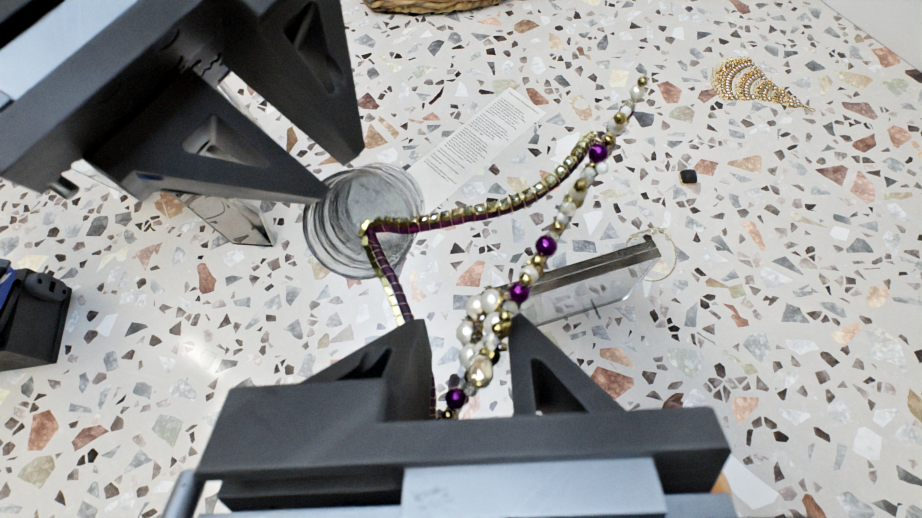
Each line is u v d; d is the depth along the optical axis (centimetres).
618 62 75.3
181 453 53.2
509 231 63.5
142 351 58.2
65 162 10.6
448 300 59.7
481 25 79.7
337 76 13.2
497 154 68.6
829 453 51.1
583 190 11.7
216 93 12.4
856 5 75.5
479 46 77.7
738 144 68.1
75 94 9.1
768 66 74.0
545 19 79.8
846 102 70.6
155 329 59.3
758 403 53.4
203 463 8.3
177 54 11.3
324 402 8.9
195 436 53.9
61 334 59.2
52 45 9.2
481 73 75.3
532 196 16.4
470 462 7.9
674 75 73.8
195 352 58.0
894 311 57.3
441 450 8.0
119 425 54.7
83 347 58.7
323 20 12.4
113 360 57.9
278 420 8.7
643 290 59.4
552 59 76.0
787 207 63.6
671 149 68.1
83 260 63.7
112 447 53.7
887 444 51.3
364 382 9.1
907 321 56.8
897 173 65.2
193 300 60.8
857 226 62.1
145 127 11.7
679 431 7.8
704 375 54.9
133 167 11.6
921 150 66.7
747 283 59.4
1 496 52.0
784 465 50.8
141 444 53.7
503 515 7.4
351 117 13.8
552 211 64.5
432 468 8.0
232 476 8.3
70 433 54.5
